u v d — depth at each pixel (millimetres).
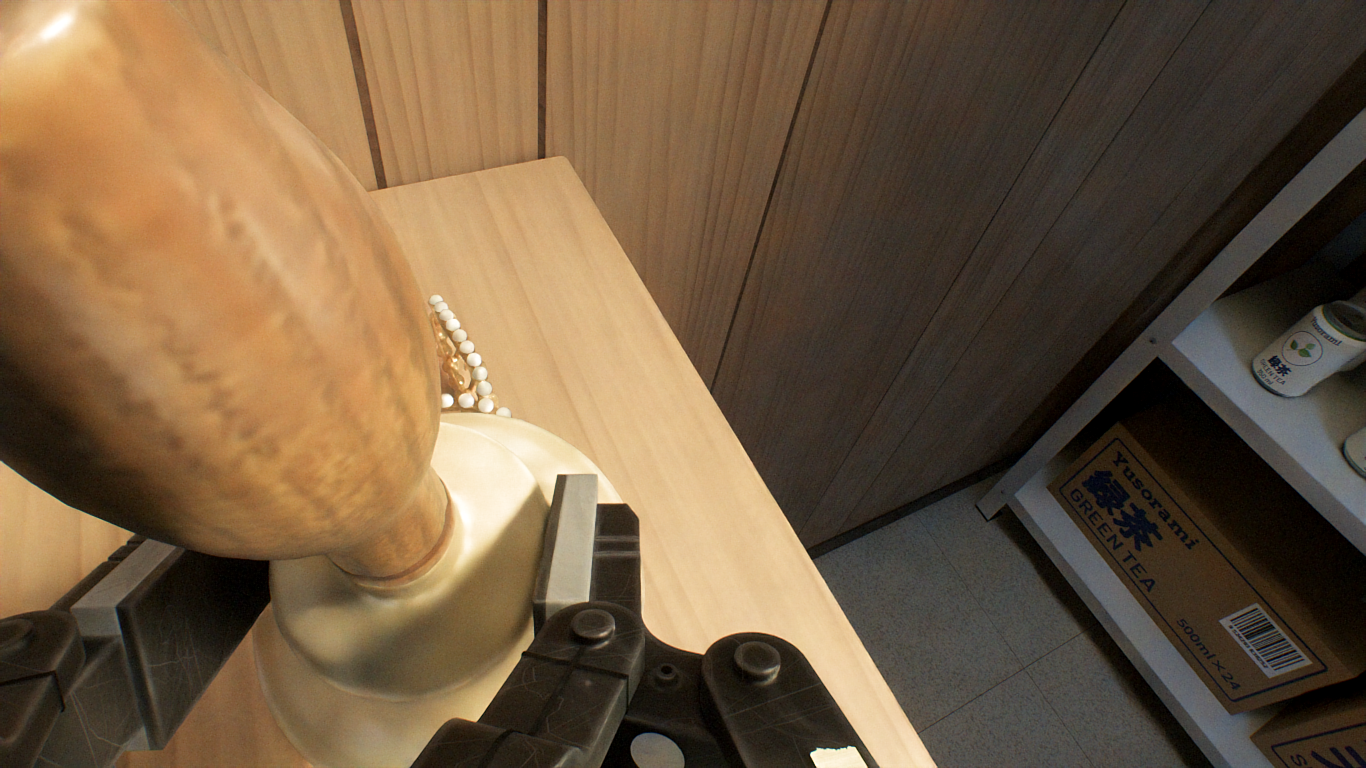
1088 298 915
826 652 238
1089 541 1256
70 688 82
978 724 1145
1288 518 1077
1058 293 852
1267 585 1006
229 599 113
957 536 1342
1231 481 1104
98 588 94
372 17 283
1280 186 927
